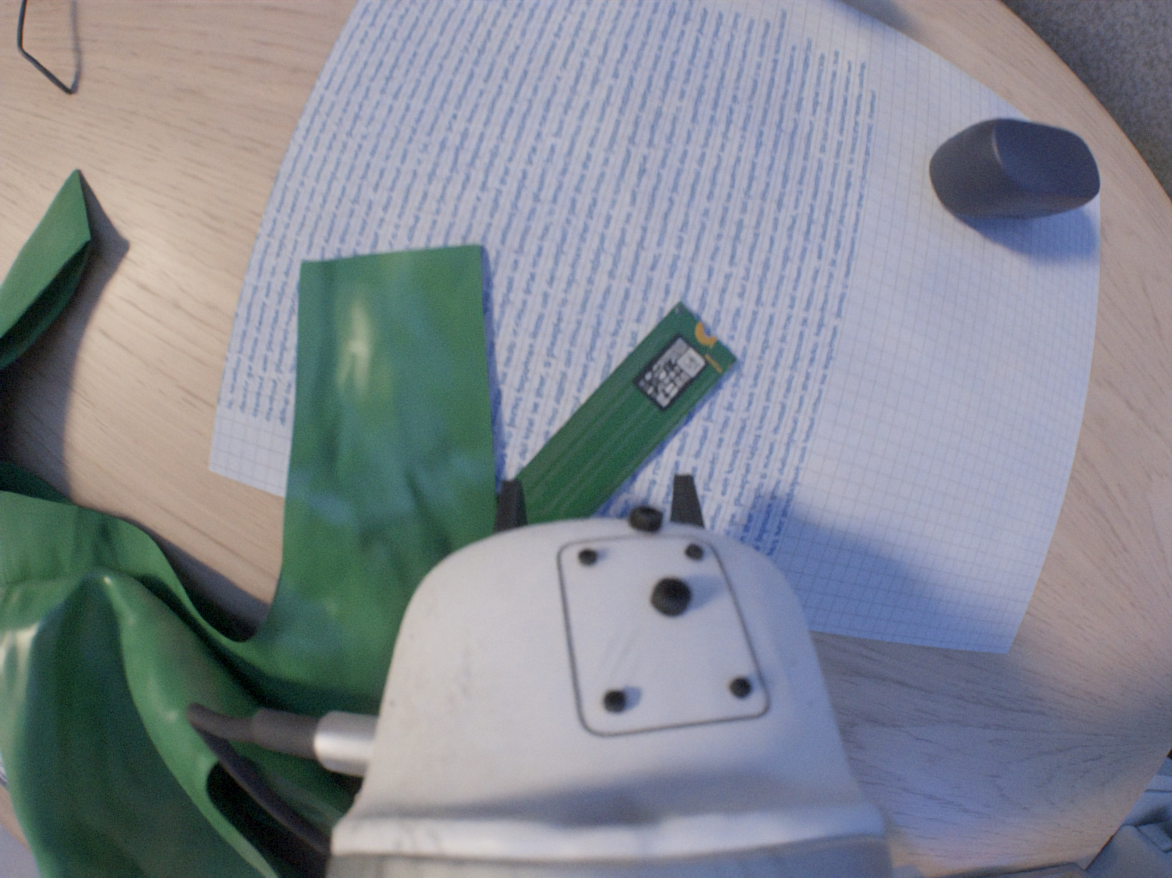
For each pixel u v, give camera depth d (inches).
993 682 6.26
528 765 2.03
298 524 4.66
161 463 5.29
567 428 5.37
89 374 5.08
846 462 5.63
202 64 4.64
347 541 4.82
